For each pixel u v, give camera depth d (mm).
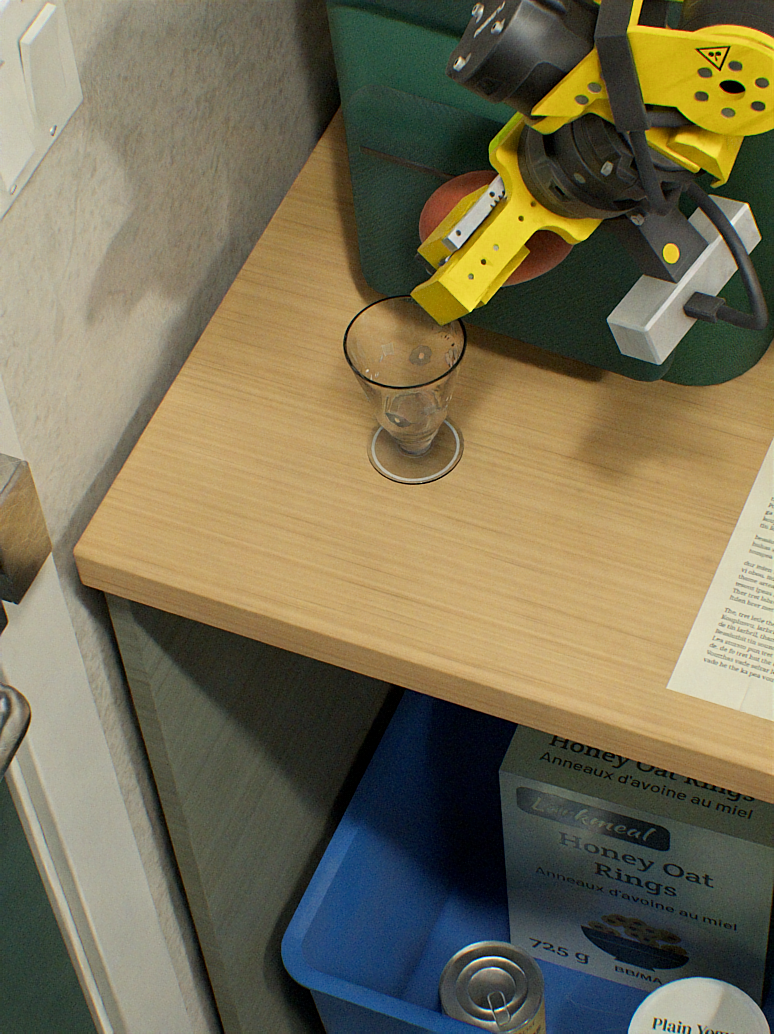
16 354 1484
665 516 1566
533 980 2259
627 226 1264
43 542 1490
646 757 1500
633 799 2129
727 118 1144
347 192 1737
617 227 1270
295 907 2157
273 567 1563
